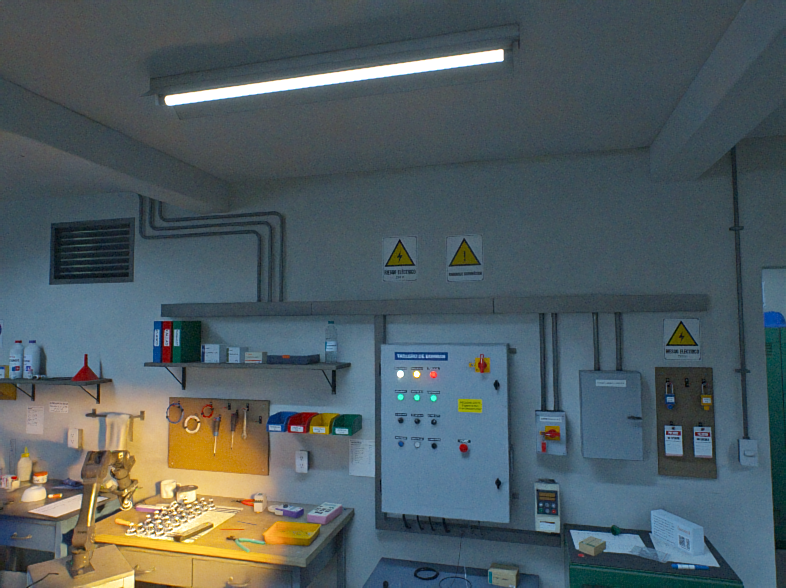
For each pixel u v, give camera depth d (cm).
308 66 161.6
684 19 145.8
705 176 243.7
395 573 255.3
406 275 278.1
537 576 251.4
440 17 144.1
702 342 240.3
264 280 300.1
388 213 282.9
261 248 301.7
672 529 223.9
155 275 319.5
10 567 325.7
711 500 235.9
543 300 251.7
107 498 289.7
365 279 284.3
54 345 336.6
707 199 242.9
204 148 249.7
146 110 205.2
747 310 236.3
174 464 306.9
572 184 258.9
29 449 337.3
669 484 240.6
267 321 298.2
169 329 290.1
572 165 259.4
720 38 155.7
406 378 247.4
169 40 154.9
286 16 143.2
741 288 234.6
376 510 270.4
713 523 235.2
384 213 283.5
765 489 230.7
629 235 250.8
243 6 138.6
